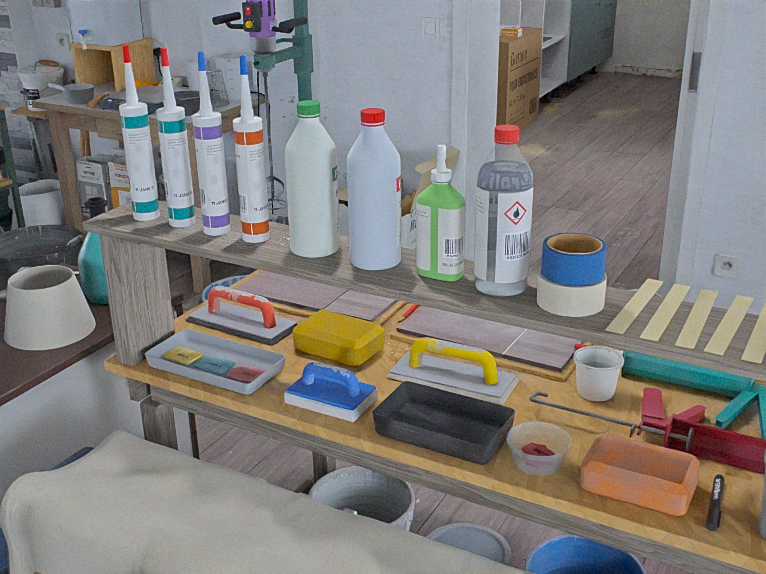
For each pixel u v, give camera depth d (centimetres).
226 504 159.8
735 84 328.2
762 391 167.2
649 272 435.5
